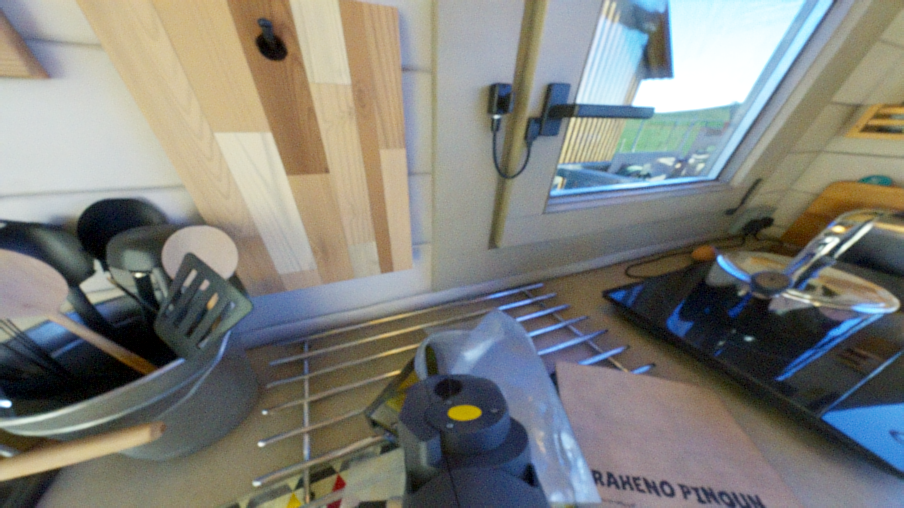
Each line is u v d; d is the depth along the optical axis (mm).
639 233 646
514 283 608
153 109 226
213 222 292
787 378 340
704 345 388
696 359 418
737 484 281
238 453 302
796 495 277
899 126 624
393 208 360
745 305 375
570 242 565
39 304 223
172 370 227
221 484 277
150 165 266
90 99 227
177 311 217
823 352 380
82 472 284
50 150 236
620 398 354
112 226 272
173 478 281
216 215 289
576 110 308
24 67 195
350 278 401
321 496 269
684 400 362
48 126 228
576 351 444
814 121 678
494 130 345
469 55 297
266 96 248
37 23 198
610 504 264
